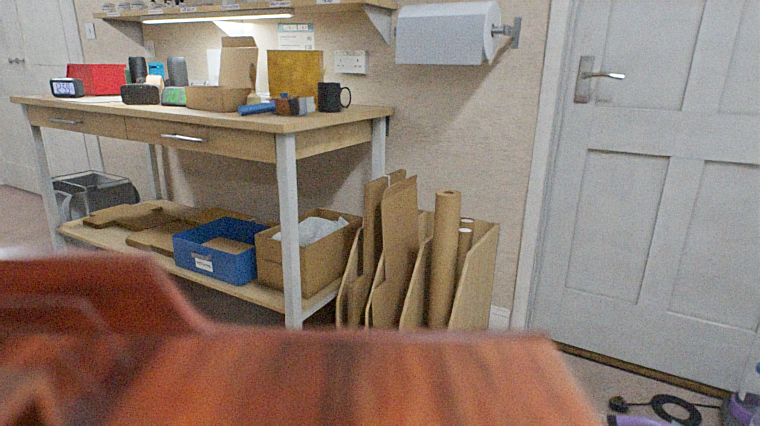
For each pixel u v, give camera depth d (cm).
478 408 40.4
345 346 48.9
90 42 270.0
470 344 49.6
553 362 46.9
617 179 153.1
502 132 161.3
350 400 41.1
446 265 143.5
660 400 146.8
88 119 178.2
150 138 161.4
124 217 228.3
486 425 38.5
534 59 149.6
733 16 126.2
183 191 263.2
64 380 43.0
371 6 157.6
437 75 167.7
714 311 149.1
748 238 139.2
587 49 146.1
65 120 179.6
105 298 48.4
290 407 40.1
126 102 166.8
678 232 147.0
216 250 166.1
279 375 44.2
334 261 169.4
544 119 151.6
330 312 197.0
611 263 161.3
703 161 138.6
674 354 157.5
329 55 188.9
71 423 37.9
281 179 134.6
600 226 159.8
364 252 155.8
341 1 153.0
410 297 145.5
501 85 157.1
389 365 45.9
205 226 192.3
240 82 161.4
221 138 142.9
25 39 308.5
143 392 41.6
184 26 226.9
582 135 153.7
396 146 184.4
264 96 178.2
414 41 145.5
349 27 180.7
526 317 175.6
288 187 134.3
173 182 265.7
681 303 153.4
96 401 40.4
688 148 139.6
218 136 143.4
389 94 179.7
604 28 142.3
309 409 39.9
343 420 38.8
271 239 158.1
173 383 42.8
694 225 145.4
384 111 172.8
